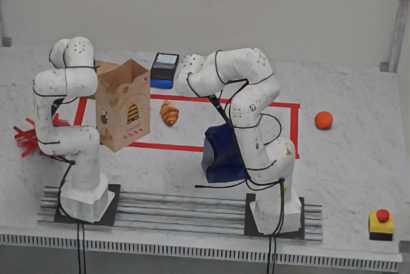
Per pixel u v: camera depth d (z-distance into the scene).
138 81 3.430
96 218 3.220
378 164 3.515
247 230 3.207
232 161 3.423
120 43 3.943
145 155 3.511
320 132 3.632
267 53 3.928
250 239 3.231
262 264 3.867
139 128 3.547
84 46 2.990
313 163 3.508
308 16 3.820
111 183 3.402
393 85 3.850
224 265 3.858
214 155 3.331
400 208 3.357
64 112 3.670
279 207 3.178
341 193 3.401
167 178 3.429
